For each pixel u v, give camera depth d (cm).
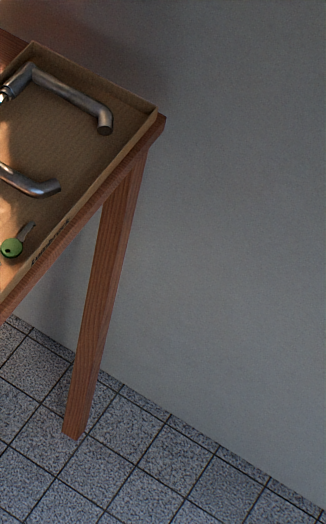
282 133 141.4
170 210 166.6
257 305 169.7
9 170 127.3
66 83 138.0
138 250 179.0
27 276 121.7
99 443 206.7
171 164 159.1
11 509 198.8
